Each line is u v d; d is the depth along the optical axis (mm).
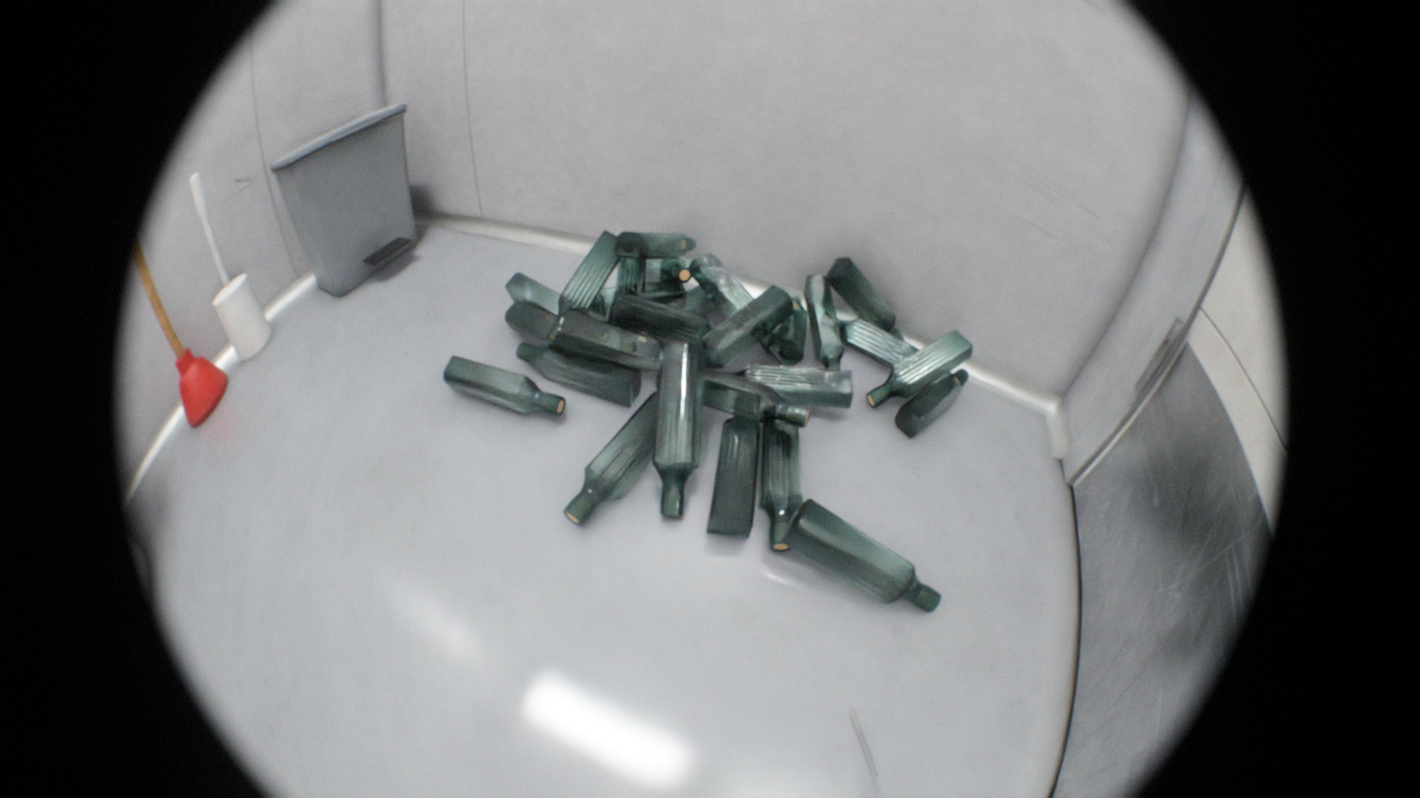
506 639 277
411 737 199
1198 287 181
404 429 404
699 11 361
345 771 150
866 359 534
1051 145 295
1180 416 210
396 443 390
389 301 572
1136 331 310
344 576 279
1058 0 158
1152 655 144
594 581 321
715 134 478
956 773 201
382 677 227
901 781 205
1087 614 266
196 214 273
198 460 302
